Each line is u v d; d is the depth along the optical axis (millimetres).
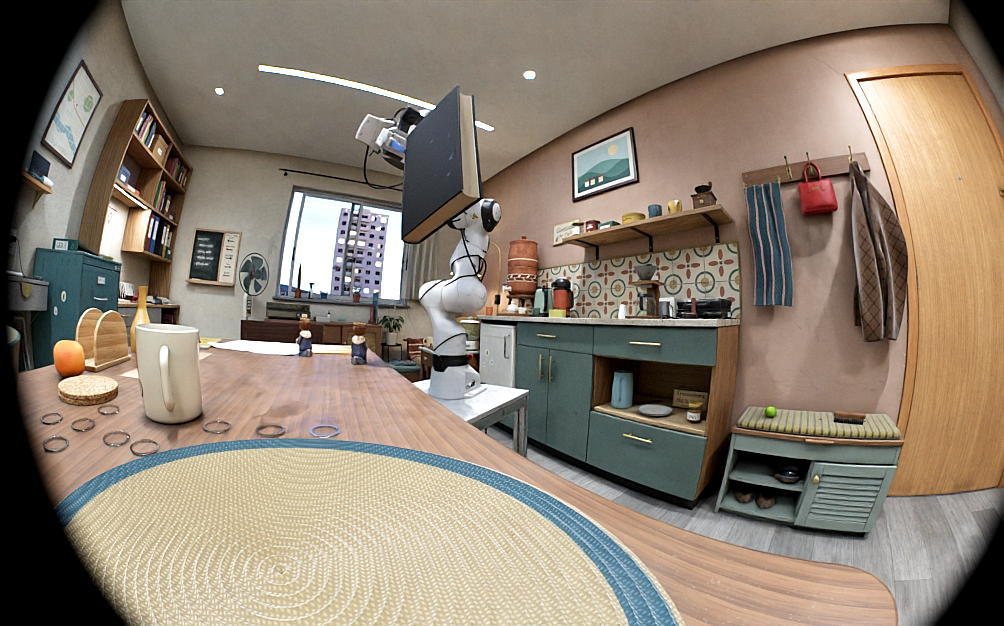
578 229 1967
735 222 1327
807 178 981
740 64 1184
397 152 558
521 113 2107
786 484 740
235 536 61
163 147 934
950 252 361
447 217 423
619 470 1253
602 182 2055
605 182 2033
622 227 1630
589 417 1445
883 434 453
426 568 91
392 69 1498
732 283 1328
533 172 2728
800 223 1043
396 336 2940
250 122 1594
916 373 501
